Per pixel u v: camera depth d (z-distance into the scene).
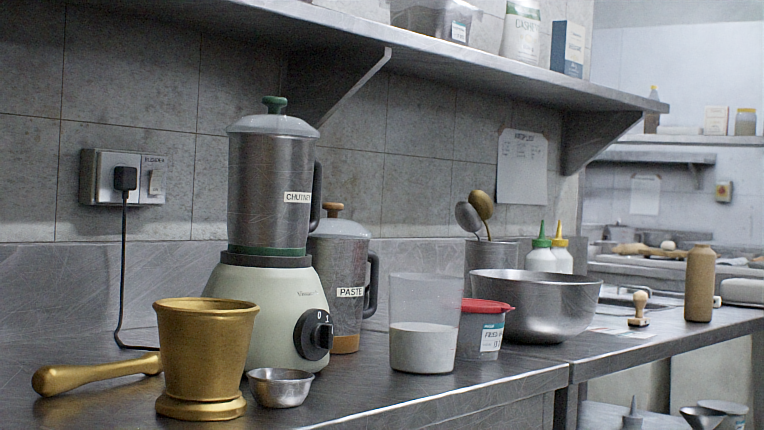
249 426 1.108
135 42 1.765
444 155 2.590
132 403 1.188
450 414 1.363
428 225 2.548
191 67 1.874
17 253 1.565
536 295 1.781
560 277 1.999
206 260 1.892
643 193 6.798
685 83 6.645
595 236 4.937
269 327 1.357
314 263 1.605
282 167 1.389
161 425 1.091
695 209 6.593
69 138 1.666
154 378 1.341
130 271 1.747
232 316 1.117
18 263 1.568
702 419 2.569
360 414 1.201
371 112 2.329
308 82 2.047
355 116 2.281
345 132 2.255
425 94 2.504
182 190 1.873
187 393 1.126
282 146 1.387
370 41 1.881
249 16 1.672
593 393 4.434
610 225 6.340
